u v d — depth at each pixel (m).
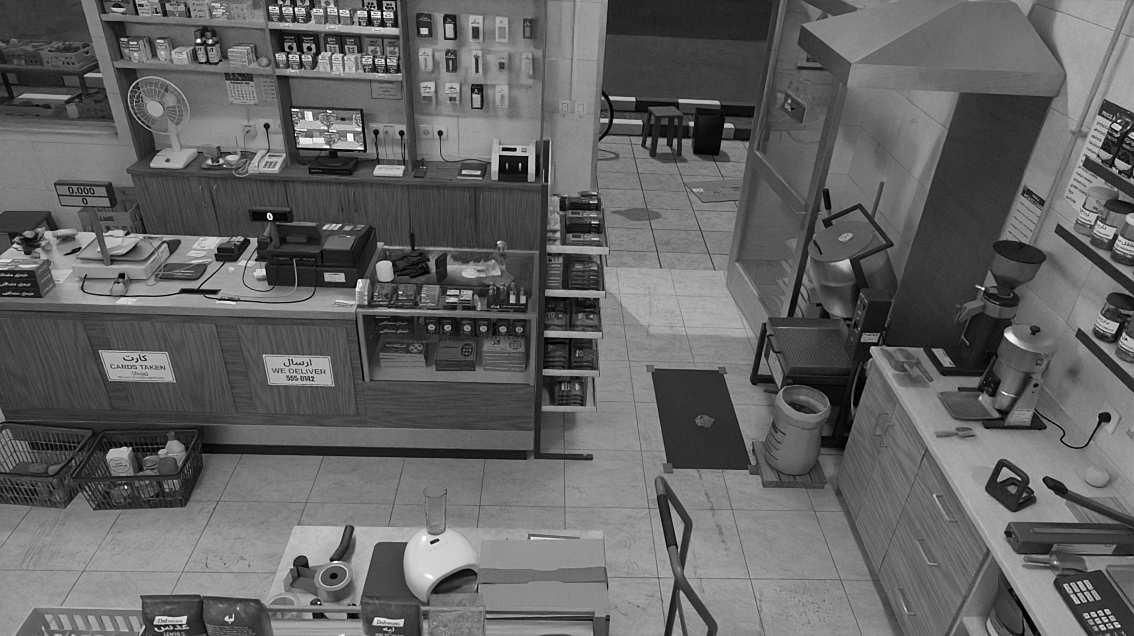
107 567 3.206
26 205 5.089
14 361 3.438
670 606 2.527
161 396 3.565
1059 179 2.969
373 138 4.912
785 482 3.779
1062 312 2.974
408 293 3.412
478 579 2.021
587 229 3.381
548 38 4.615
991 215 3.448
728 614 3.171
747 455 4.001
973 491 2.609
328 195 4.748
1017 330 2.834
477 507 3.598
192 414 3.634
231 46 4.576
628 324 5.027
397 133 4.856
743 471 3.902
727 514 3.644
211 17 4.346
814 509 3.703
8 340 3.378
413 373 3.631
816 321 4.267
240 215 4.803
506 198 4.792
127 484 3.598
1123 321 2.485
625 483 3.784
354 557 2.360
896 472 3.117
